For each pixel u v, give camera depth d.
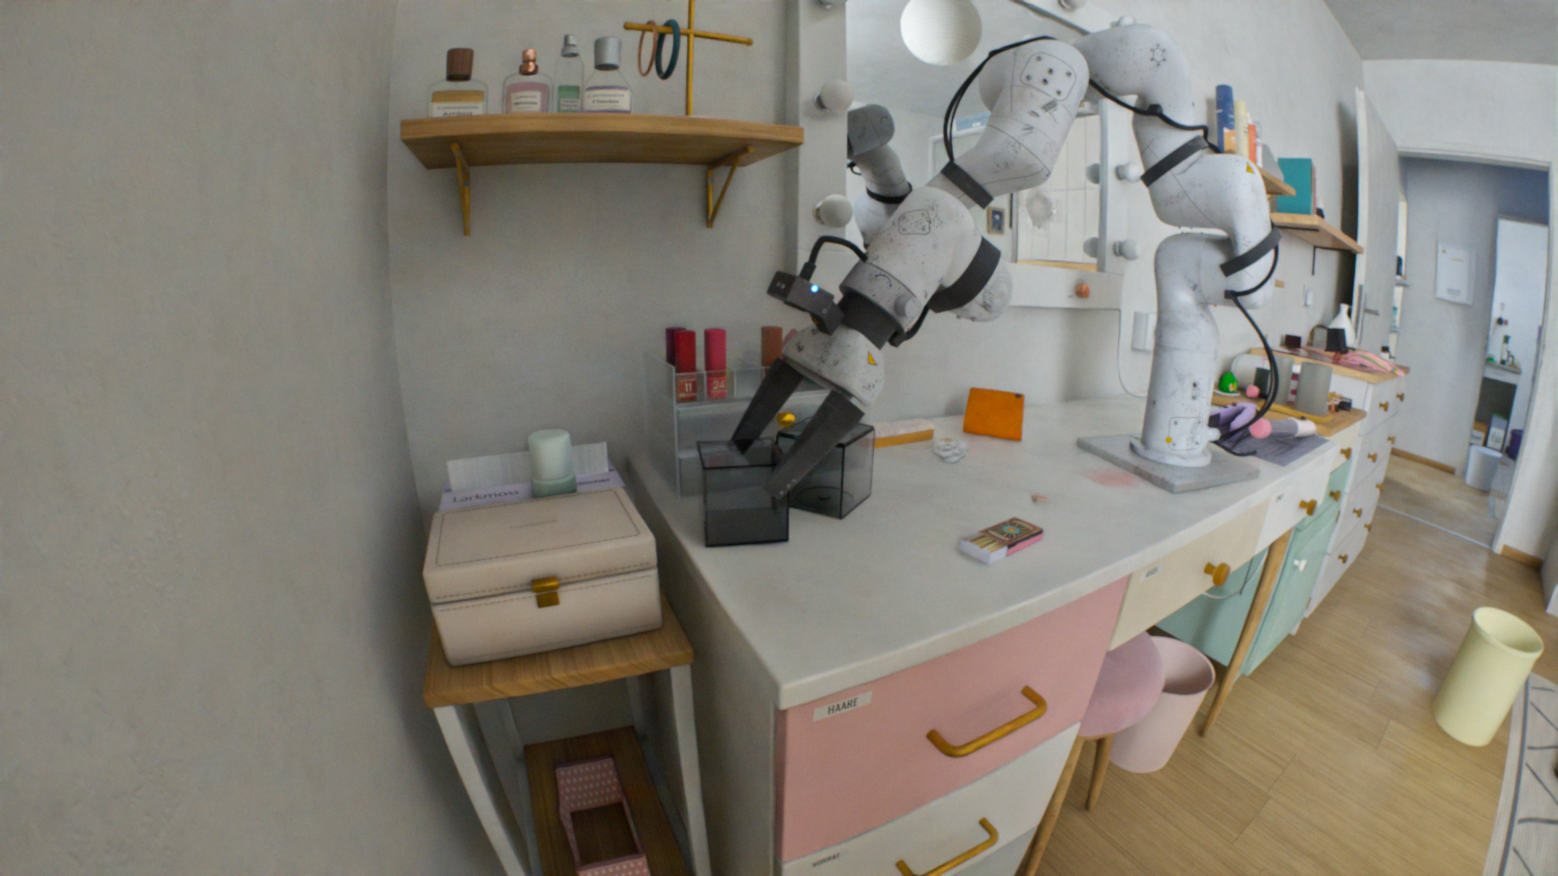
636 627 0.481
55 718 0.069
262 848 0.152
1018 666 0.459
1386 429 1.378
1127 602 0.519
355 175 0.441
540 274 0.682
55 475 0.091
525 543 0.450
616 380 0.757
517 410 0.713
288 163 0.283
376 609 0.426
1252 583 1.118
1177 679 1.076
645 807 0.705
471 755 0.412
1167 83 0.500
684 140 0.567
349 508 0.401
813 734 0.375
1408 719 0.875
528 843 0.634
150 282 0.147
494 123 0.464
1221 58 1.153
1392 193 1.760
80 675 0.086
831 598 0.439
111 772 0.085
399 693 0.434
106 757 0.085
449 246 0.626
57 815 0.056
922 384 0.964
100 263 0.113
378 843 0.278
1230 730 1.058
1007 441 0.835
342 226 0.413
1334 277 1.852
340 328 0.413
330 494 0.360
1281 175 1.188
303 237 0.323
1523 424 2.781
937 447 0.747
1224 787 0.901
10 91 0.052
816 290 0.484
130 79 0.109
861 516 0.586
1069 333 1.091
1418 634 1.174
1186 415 0.672
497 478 0.624
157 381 0.154
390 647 0.442
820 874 0.438
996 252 0.528
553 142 0.533
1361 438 1.154
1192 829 0.823
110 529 0.117
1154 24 1.010
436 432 0.675
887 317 0.513
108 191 0.112
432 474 0.684
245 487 0.228
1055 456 0.766
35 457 0.082
